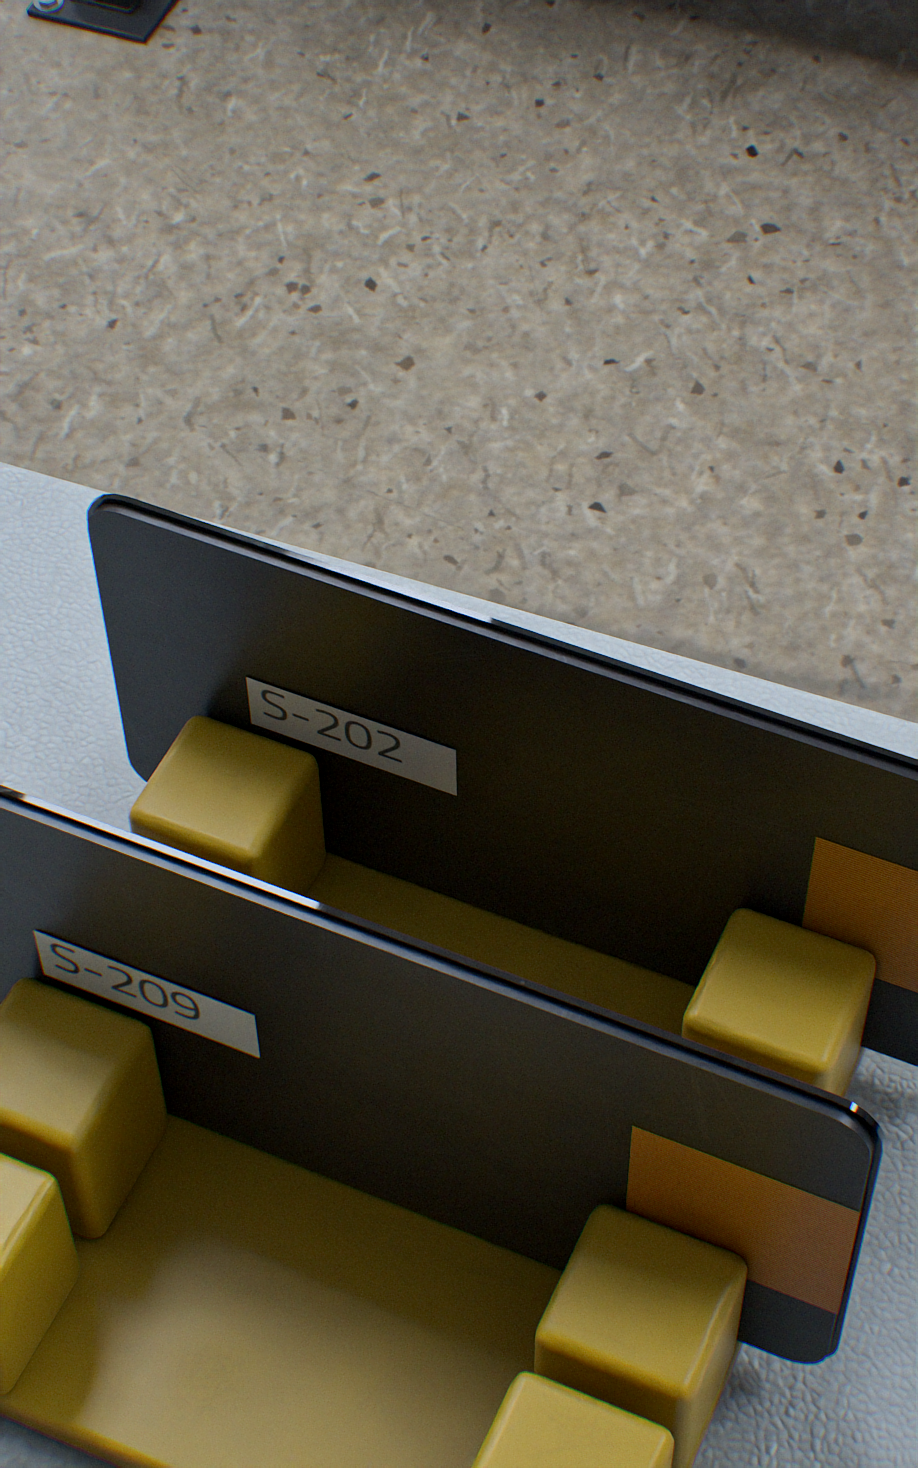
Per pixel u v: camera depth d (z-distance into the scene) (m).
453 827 0.400
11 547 0.471
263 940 0.340
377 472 1.727
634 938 0.401
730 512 1.702
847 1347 0.374
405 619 0.367
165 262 1.856
